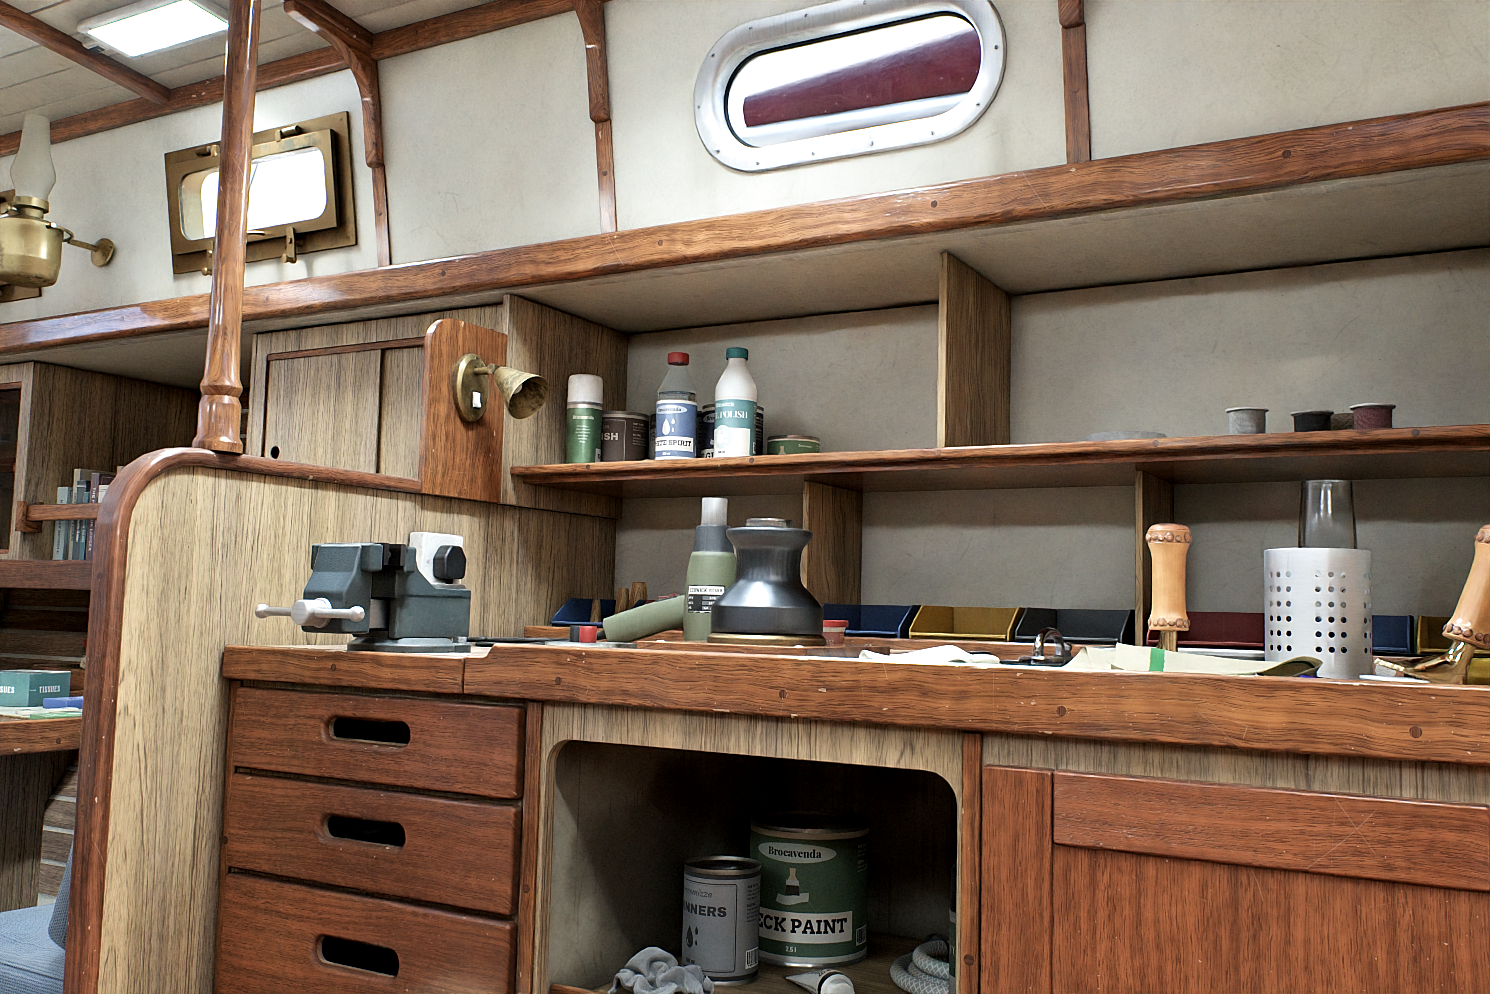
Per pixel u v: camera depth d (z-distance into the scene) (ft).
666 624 5.939
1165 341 6.202
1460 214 5.177
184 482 5.171
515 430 6.848
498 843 4.523
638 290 6.744
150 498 5.039
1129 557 6.195
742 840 5.767
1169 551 4.501
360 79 7.071
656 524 7.548
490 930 4.506
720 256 6.077
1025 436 6.501
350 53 6.973
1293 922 3.280
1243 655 4.624
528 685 4.506
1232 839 3.349
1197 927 3.391
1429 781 3.190
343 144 7.269
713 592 5.816
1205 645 5.348
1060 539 6.367
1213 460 5.188
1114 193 5.153
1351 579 4.199
